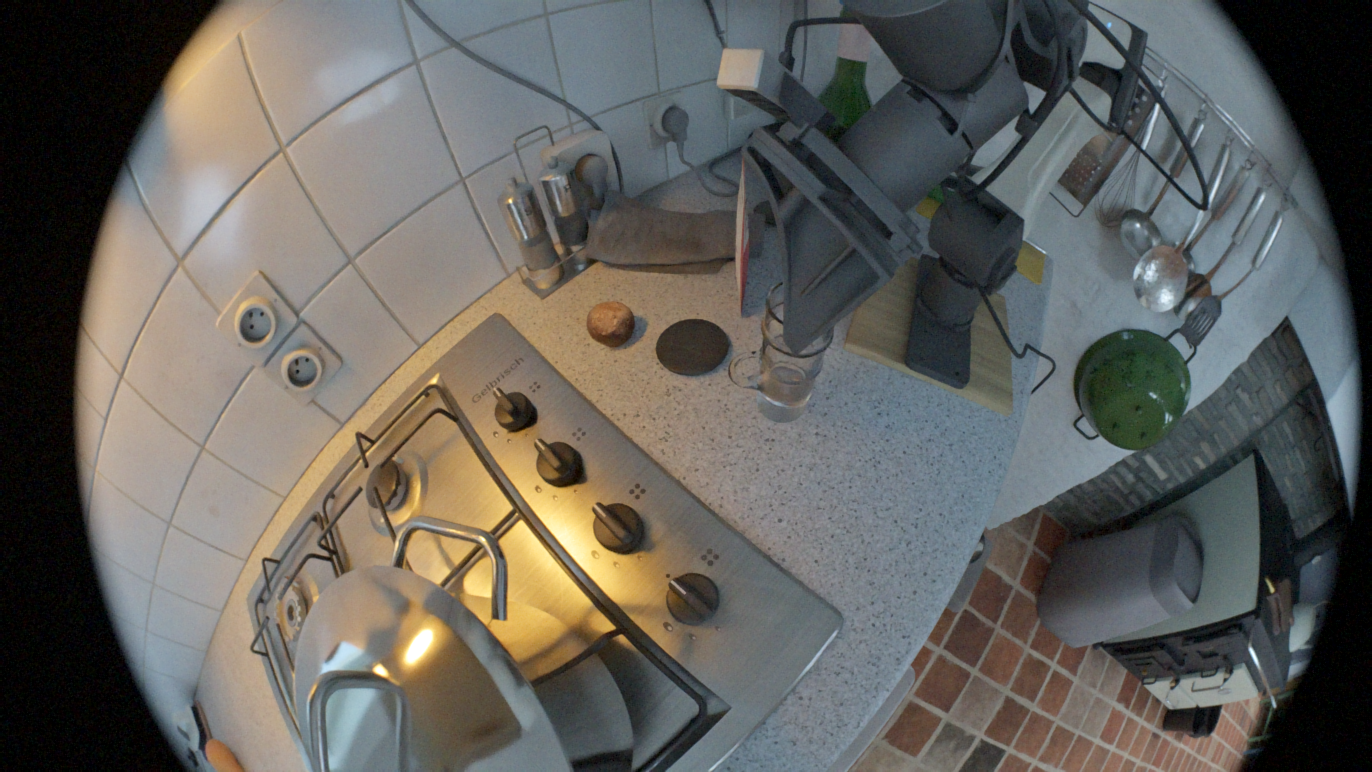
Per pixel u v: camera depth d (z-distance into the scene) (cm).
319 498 27.8
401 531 14.5
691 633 23.7
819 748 19.5
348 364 31.3
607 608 25.0
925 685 86.4
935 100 12.6
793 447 31.7
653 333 38.5
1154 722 47.7
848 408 33.5
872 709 20.8
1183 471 54.6
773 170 17.7
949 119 13.5
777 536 28.0
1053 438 70.8
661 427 33.0
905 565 26.2
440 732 7.7
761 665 22.4
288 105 10.5
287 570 23.2
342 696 7.3
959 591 100.6
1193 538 48.3
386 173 24.0
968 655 89.2
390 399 35.4
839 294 19.2
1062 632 82.4
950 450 31.0
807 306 20.6
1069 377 59.4
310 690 5.2
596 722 13.3
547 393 34.1
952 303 33.0
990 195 23.6
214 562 16.6
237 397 18.7
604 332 35.6
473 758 7.6
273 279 18.7
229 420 18.1
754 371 35.8
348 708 7.1
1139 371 39.7
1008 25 6.7
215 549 16.9
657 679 22.4
